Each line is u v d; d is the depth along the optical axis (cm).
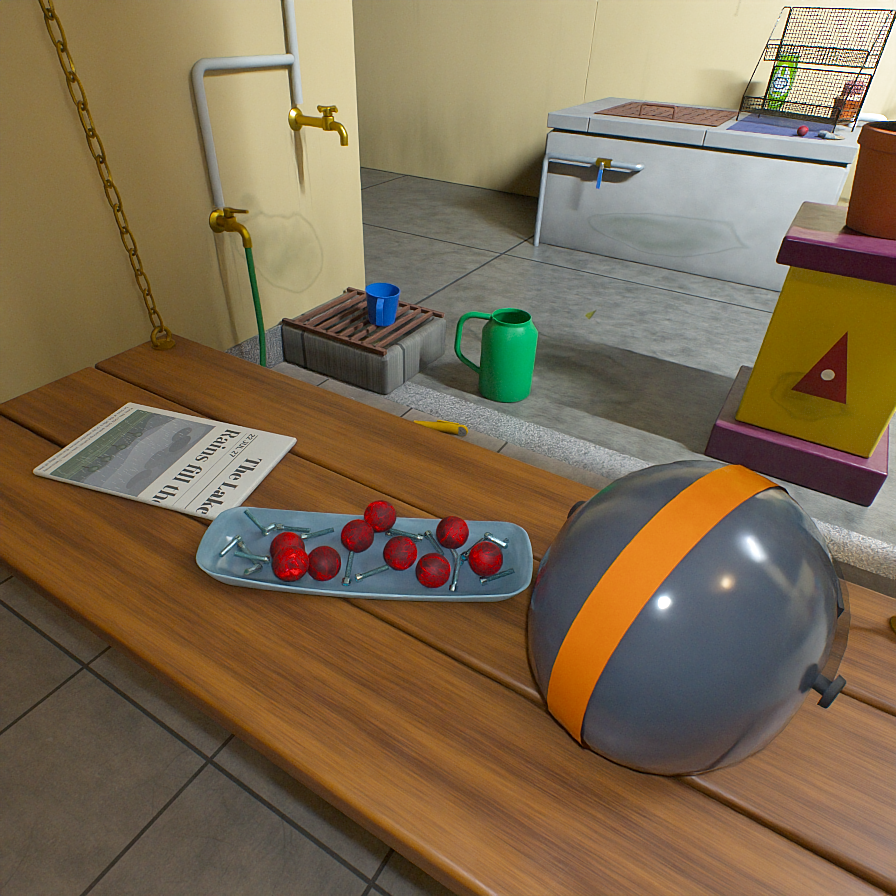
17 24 108.0
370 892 78.7
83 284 132.9
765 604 39.9
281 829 84.4
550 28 323.2
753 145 234.8
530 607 50.6
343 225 198.7
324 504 74.4
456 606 62.4
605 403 178.6
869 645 60.0
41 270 124.6
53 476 76.1
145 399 92.5
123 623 59.5
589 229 283.0
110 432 83.7
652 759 43.5
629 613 40.5
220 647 57.6
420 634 59.8
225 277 164.9
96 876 79.2
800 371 140.5
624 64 313.8
